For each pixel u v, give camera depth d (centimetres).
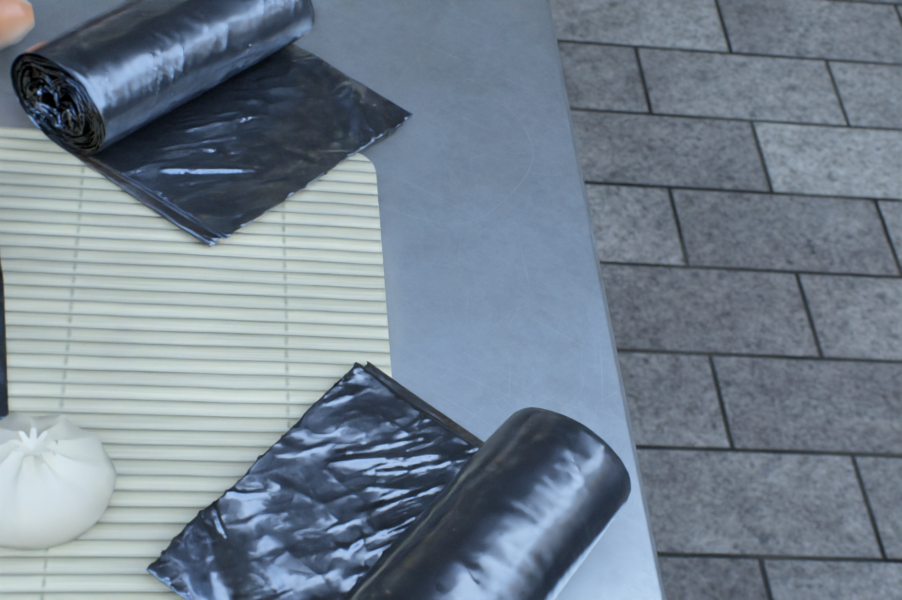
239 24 66.7
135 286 60.8
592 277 66.0
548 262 66.1
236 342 59.9
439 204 67.2
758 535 122.0
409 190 67.4
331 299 62.1
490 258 65.7
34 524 51.2
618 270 137.8
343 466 56.6
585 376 62.4
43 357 57.9
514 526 51.8
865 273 142.9
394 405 58.9
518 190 68.6
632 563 57.1
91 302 59.9
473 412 60.3
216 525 53.5
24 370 57.4
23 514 51.0
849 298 140.4
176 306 60.5
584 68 154.8
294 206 65.0
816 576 120.5
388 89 71.3
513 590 50.6
